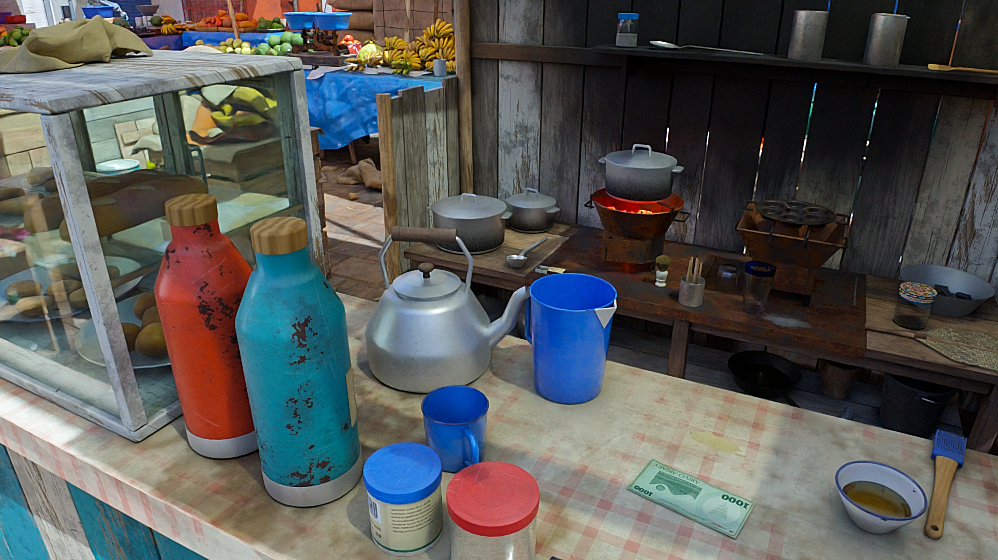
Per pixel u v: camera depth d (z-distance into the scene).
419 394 0.932
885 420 2.061
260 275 0.647
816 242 1.892
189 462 0.794
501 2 2.522
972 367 1.707
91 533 0.957
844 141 2.168
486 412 0.777
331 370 0.680
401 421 0.875
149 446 0.819
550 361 0.889
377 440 0.838
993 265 2.172
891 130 2.092
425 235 0.917
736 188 2.387
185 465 0.789
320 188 3.183
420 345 0.904
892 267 2.243
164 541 0.846
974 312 1.998
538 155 2.694
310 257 1.065
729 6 2.174
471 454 0.777
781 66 2.148
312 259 1.065
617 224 2.179
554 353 0.880
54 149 0.666
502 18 2.545
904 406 1.980
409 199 2.517
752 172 2.341
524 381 0.964
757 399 0.924
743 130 2.302
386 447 0.695
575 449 0.825
